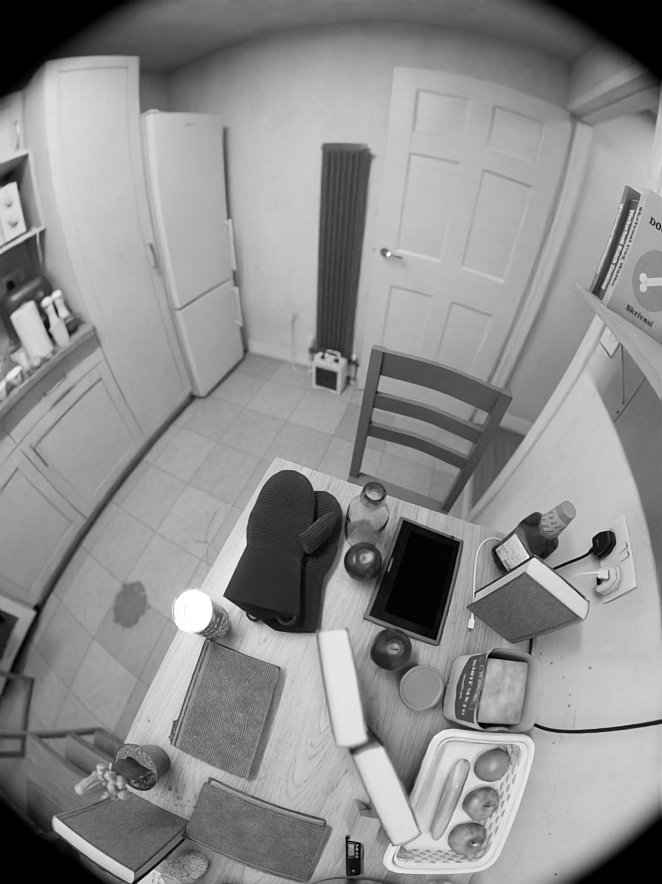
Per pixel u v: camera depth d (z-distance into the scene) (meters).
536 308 1.296
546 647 0.461
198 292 1.518
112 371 1.185
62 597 0.992
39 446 0.862
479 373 1.688
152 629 1.022
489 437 0.773
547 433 0.798
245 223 1.581
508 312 1.353
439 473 1.700
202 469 1.607
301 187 1.327
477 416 1.949
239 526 0.627
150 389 1.500
